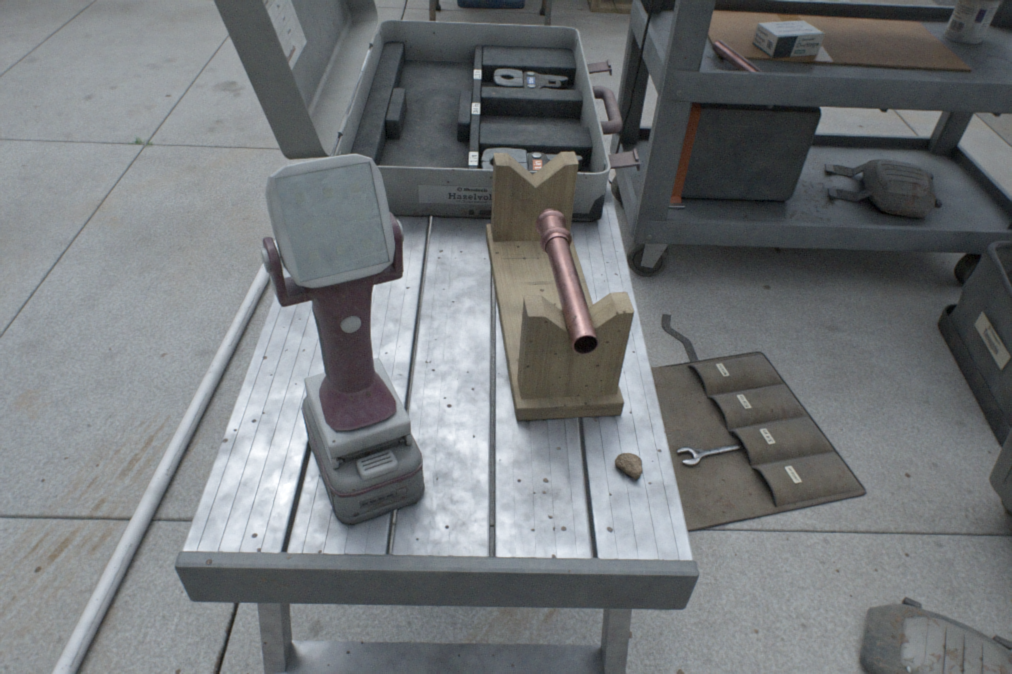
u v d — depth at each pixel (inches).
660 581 21.99
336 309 19.02
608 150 83.41
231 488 23.51
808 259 68.79
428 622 40.84
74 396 52.31
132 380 53.70
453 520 23.00
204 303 60.52
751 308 62.94
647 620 41.45
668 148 55.14
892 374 57.46
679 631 41.04
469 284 31.96
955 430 53.29
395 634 40.26
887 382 56.77
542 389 25.77
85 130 81.95
